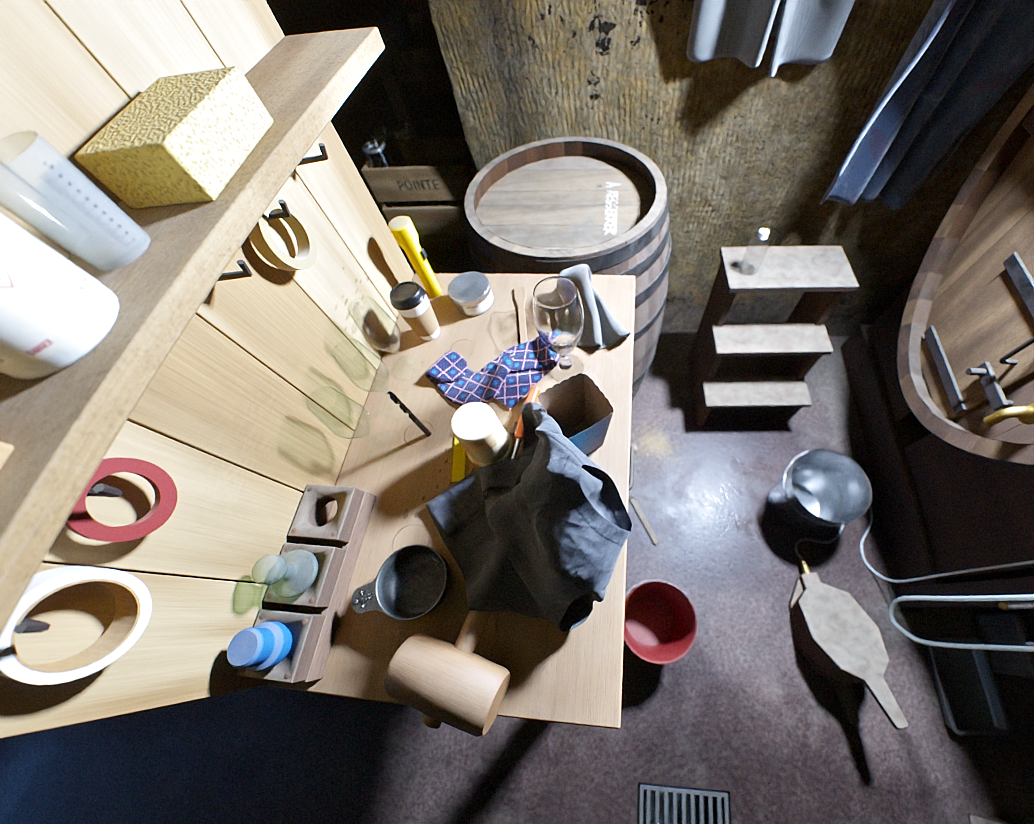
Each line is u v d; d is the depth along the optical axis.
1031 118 0.757
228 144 0.301
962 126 0.908
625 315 0.722
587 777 1.131
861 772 1.101
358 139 2.741
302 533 0.514
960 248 0.984
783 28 0.759
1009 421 0.841
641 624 1.295
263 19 0.416
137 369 0.237
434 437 0.631
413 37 1.367
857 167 1.032
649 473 1.527
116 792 1.151
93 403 0.216
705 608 1.312
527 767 1.148
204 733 1.215
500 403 0.652
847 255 1.383
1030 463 0.745
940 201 1.167
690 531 1.424
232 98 0.302
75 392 0.218
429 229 1.495
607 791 1.114
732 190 1.206
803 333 1.295
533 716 0.462
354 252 0.614
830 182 1.155
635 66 0.931
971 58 0.824
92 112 0.281
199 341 0.386
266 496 0.480
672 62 0.918
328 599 0.495
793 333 1.296
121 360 0.228
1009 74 0.790
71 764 1.186
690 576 1.358
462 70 0.967
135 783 1.160
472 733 0.405
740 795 1.095
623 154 1.004
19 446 0.204
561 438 0.424
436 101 1.876
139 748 1.202
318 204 0.532
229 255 0.292
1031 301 0.782
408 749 1.179
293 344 0.508
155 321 0.245
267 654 0.424
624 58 0.918
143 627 0.318
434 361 0.698
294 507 0.527
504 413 0.644
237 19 0.386
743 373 1.705
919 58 0.755
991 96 0.836
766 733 1.155
